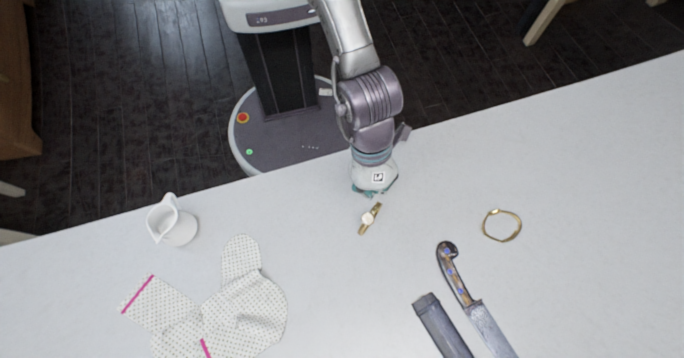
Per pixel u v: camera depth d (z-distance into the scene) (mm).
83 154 1598
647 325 611
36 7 1960
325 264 654
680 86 799
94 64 1817
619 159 733
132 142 1620
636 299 626
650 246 661
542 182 715
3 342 622
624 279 638
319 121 1364
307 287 637
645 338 604
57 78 1777
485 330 596
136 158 1584
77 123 1669
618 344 599
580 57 1770
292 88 1252
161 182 1532
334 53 420
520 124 774
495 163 735
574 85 813
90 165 1574
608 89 805
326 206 702
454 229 677
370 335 602
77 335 617
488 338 591
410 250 662
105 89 1750
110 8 1979
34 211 1489
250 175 1313
